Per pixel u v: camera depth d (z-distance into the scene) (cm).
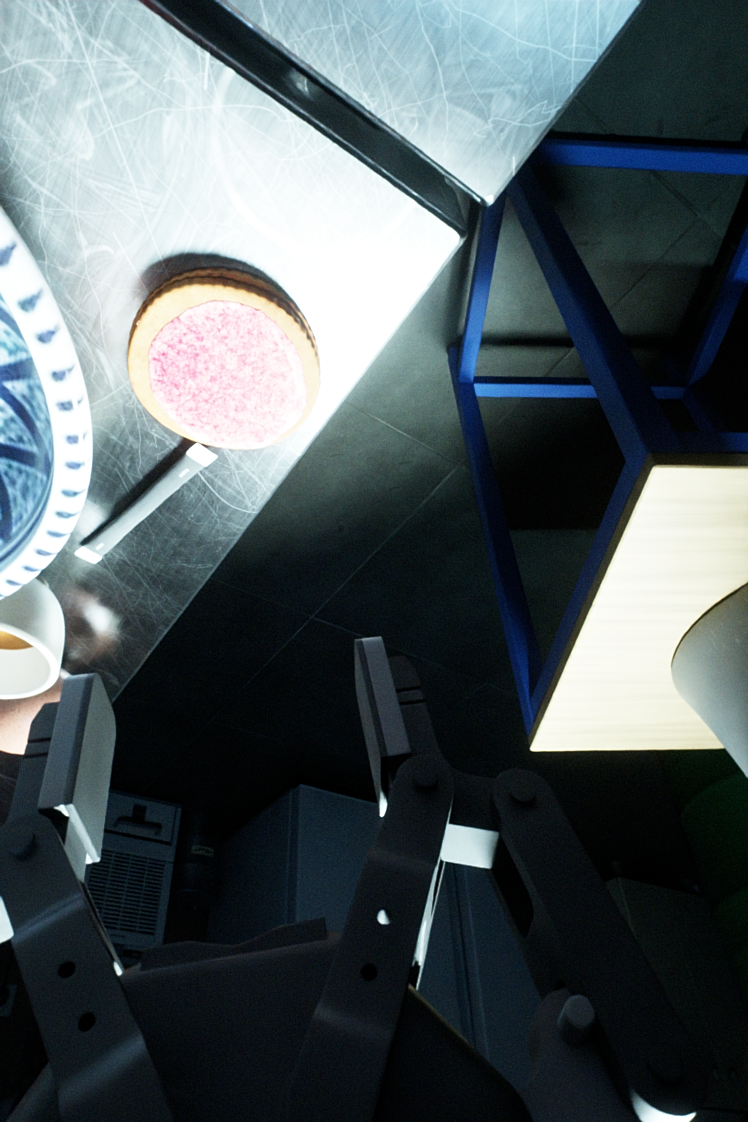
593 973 11.5
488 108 25.2
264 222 27.7
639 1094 10.2
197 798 257.4
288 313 29.4
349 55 23.8
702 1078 10.3
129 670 49.2
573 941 11.8
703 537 53.0
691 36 96.1
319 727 225.1
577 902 12.4
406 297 30.2
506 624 85.9
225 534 40.0
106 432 34.6
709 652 59.2
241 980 11.5
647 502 50.1
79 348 31.3
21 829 13.3
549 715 70.9
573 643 62.9
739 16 95.1
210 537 40.1
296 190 26.9
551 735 73.9
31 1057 200.1
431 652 198.0
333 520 159.0
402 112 25.2
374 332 31.3
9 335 27.9
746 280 108.0
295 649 194.1
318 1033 10.2
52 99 24.4
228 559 166.8
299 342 30.2
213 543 40.5
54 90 24.2
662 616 59.8
